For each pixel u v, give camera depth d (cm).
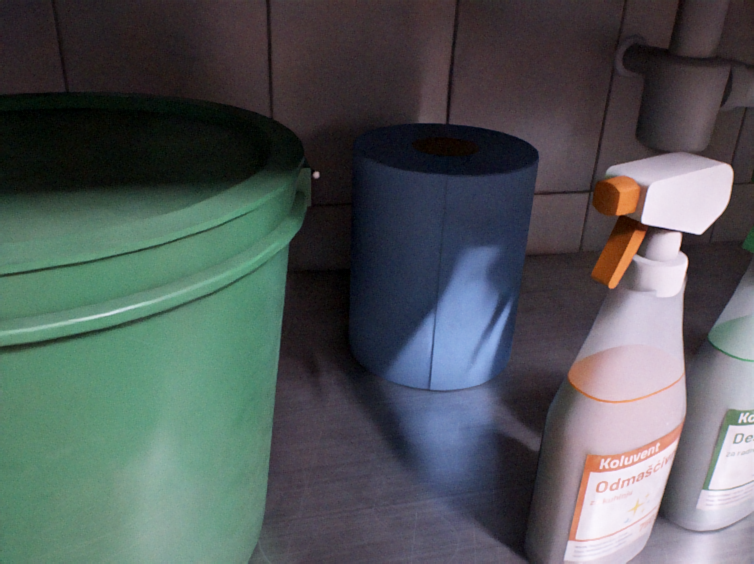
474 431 56.7
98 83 69.7
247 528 41.8
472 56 77.5
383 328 60.6
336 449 54.2
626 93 84.1
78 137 39.5
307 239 82.8
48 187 32.0
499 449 54.8
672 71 54.7
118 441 29.9
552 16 77.6
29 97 45.1
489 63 78.4
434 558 45.1
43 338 24.9
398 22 74.0
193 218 27.6
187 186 32.8
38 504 29.9
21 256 24.0
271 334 37.0
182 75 71.2
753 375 42.4
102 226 28.2
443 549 45.7
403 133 62.9
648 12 80.1
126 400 29.1
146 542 34.0
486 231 55.2
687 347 69.7
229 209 28.7
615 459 39.0
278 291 36.5
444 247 55.2
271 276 34.5
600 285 81.5
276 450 53.8
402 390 61.4
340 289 78.2
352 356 66.0
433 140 62.1
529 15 77.0
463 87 78.9
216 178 34.0
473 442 55.5
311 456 53.4
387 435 55.9
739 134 90.8
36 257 24.0
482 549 45.9
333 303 75.3
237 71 72.3
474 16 75.6
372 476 51.6
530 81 80.5
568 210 89.7
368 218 57.7
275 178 32.4
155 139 39.7
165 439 31.6
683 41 54.7
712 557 45.9
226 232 29.1
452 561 44.9
